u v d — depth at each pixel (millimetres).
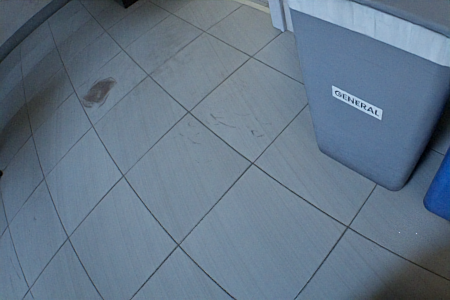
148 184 675
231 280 530
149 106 865
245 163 743
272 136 804
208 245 582
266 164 743
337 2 372
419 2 334
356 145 619
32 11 1231
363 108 506
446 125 828
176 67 993
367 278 548
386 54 387
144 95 898
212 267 546
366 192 694
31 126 759
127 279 482
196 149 764
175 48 1069
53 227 517
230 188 693
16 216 489
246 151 769
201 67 992
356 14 368
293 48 1056
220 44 1078
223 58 1023
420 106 417
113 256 515
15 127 742
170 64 1005
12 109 808
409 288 528
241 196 678
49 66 1016
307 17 428
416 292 520
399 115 461
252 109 868
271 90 920
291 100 893
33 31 1282
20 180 587
